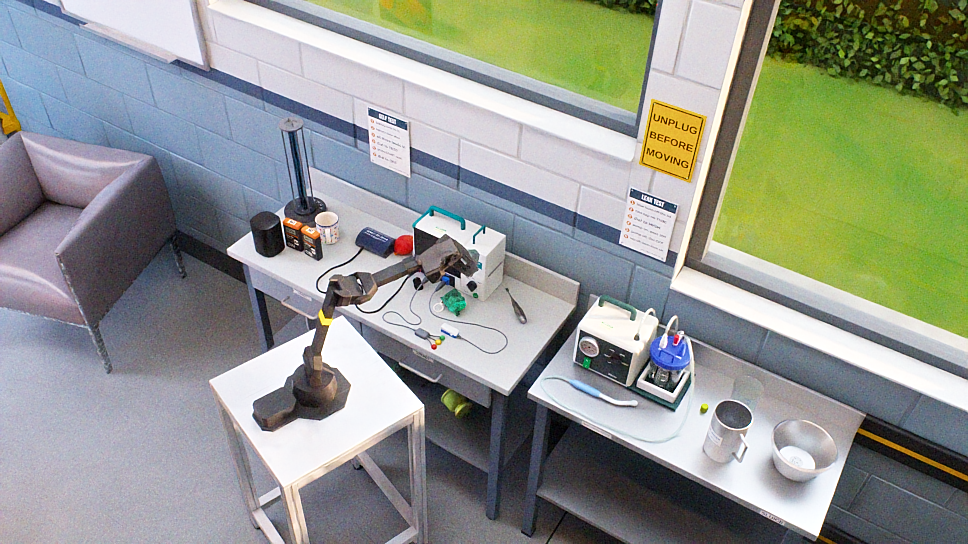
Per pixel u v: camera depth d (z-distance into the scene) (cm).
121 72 363.2
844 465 270.0
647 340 257.0
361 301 233.2
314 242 295.9
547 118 257.7
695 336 272.1
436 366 278.3
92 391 362.0
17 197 364.8
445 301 284.1
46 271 347.2
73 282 331.6
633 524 289.1
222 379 260.7
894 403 245.2
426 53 277.1
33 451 338.6
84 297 339.9
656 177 243.7
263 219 296.5
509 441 312.6
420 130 284.9
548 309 288.5
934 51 583.5
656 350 254.0
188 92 345.1
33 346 379.4
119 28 342.7
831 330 251.1
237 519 319.8
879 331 246.3
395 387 261.0
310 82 300.7
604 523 288.9
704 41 211.4
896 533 275.4
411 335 277.1
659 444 248.7
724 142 236.5
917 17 576.7
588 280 283.6
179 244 427.1
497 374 266.2
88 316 345.4
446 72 276.0
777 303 259.2
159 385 365.8
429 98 274.0
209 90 336.5
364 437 246.7
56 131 427.6
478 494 331.9
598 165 252.7
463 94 266.2
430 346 273.8
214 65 325.2
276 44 298.8
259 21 297.2
